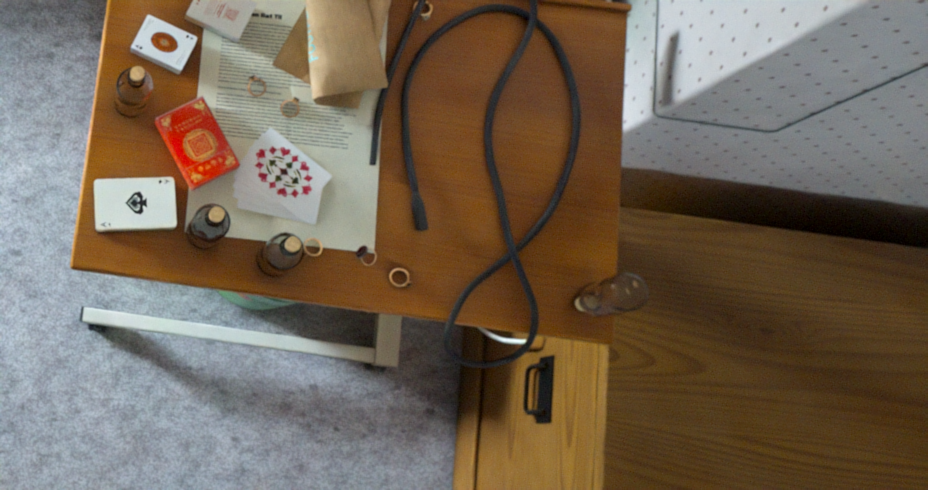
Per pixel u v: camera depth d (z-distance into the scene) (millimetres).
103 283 1930
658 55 1273
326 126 1207
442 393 1892
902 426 1369
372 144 1197
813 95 1145
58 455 1870
